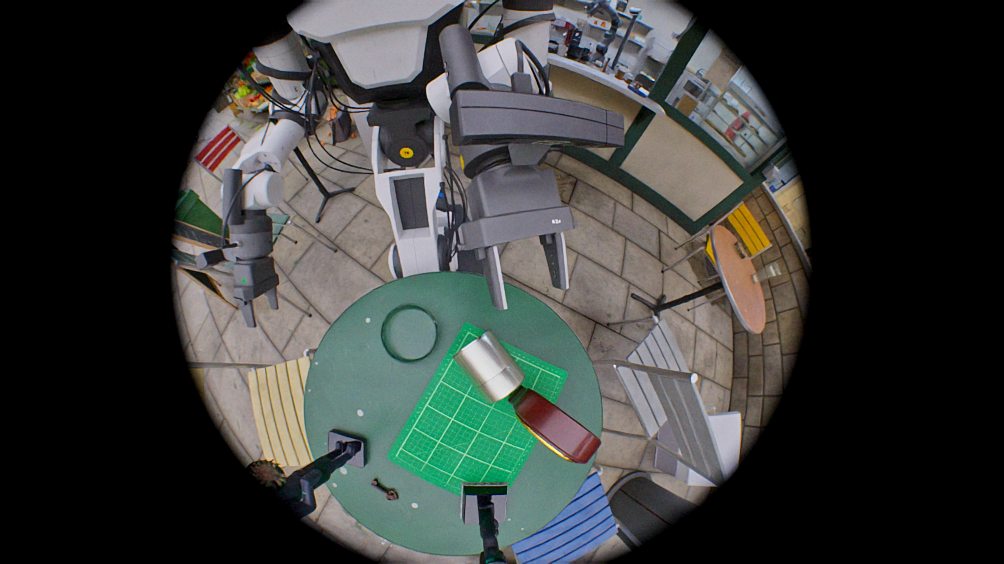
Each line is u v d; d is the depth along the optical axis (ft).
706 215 4.519
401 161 1.357
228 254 0.631
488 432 0.872
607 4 2.528
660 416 1.653
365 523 0.476
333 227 3.878
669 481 2.006
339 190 4.182
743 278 1.729
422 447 0.788
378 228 4.000
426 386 0.958
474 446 0.827
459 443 0.826
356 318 1.060
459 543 0.503
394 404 0.884
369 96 0.790
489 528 0.413
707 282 4.584
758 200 3.838
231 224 0.531
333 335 0.987
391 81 0.717
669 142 3.829
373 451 0.731
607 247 4.505
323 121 6.126
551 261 0.682
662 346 2.088
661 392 1.212
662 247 4.849
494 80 0.489
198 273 1.805
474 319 1.160
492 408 0.937
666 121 3.456
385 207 1.354
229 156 4.985
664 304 3.469
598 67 4.076
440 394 0.940
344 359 0.940
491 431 0.876
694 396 0.828
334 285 3.330
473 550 0.482
